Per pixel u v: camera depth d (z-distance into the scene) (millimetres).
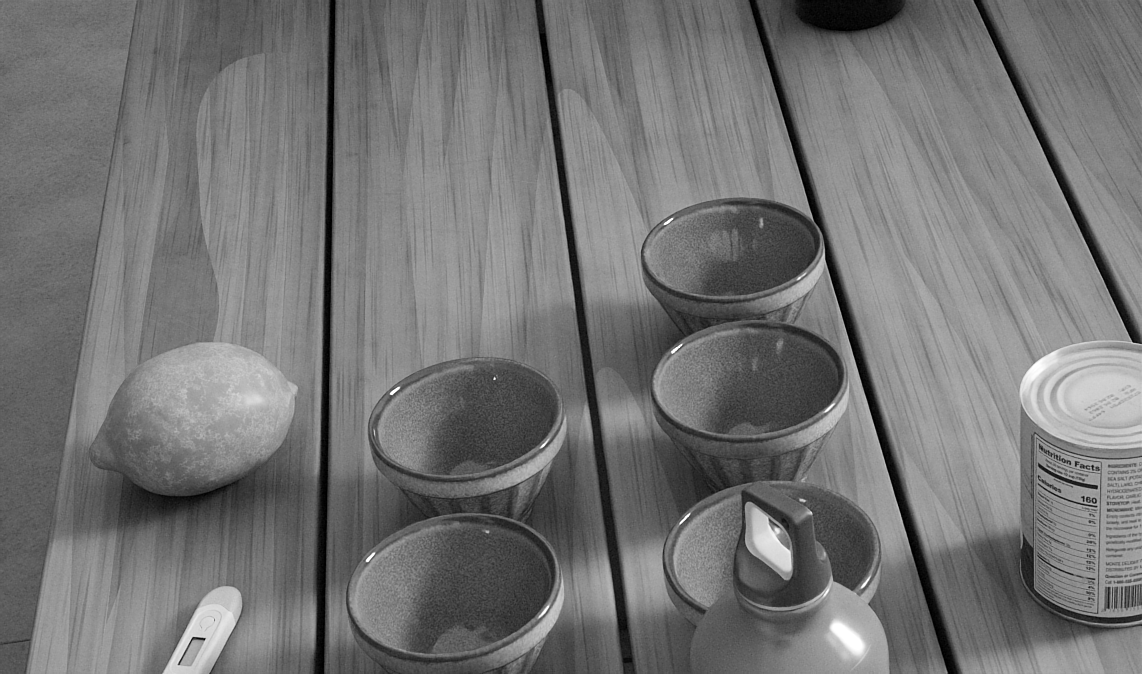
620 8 1552
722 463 1093
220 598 1099
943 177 1343
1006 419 1159
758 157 1382
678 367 1138
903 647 1038
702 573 1039
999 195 1322
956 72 1437
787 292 1173
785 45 1487
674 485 1146
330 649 1078
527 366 1139
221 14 1607
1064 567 1024
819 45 1482
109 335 1305
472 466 1157
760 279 1244
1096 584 1021
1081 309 1226
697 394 1147
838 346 1223
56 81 3167
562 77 1485
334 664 1069
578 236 1335
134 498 1184
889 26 1492
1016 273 1259
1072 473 991
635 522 1127
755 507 828
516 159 1411
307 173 1424
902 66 1450
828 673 835
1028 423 1002
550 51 1515
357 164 1426
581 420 1196
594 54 1505
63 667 1088
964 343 1213
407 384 1141
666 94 1454
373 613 1030
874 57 1463
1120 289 1237
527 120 1447
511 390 1146
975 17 1489
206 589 1121
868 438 1159
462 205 1375
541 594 1030
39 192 2934
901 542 1094
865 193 1338
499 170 1402
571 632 1069
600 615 1076
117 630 1104
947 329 1225
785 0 1535
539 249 1328
